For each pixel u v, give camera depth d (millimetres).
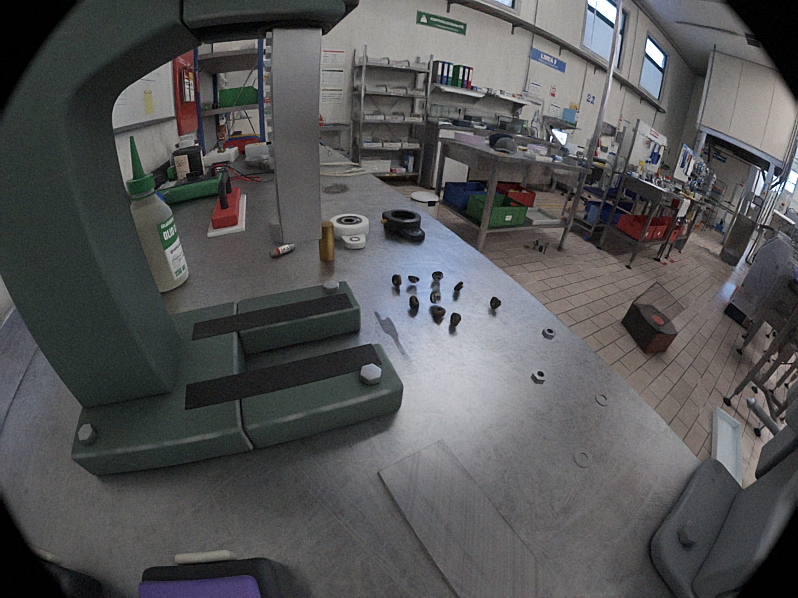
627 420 210
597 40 3795
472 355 267
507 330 299
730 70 3093
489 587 114
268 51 101
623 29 3713
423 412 216
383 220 460
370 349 222
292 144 134
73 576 55
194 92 1045
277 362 241
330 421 188
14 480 85
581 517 148
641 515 142
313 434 190
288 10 82
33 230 74
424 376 244
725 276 3118
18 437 113
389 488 162
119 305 120
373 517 151
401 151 3963
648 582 101
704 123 4436
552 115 4505
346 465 177
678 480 157
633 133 2329
